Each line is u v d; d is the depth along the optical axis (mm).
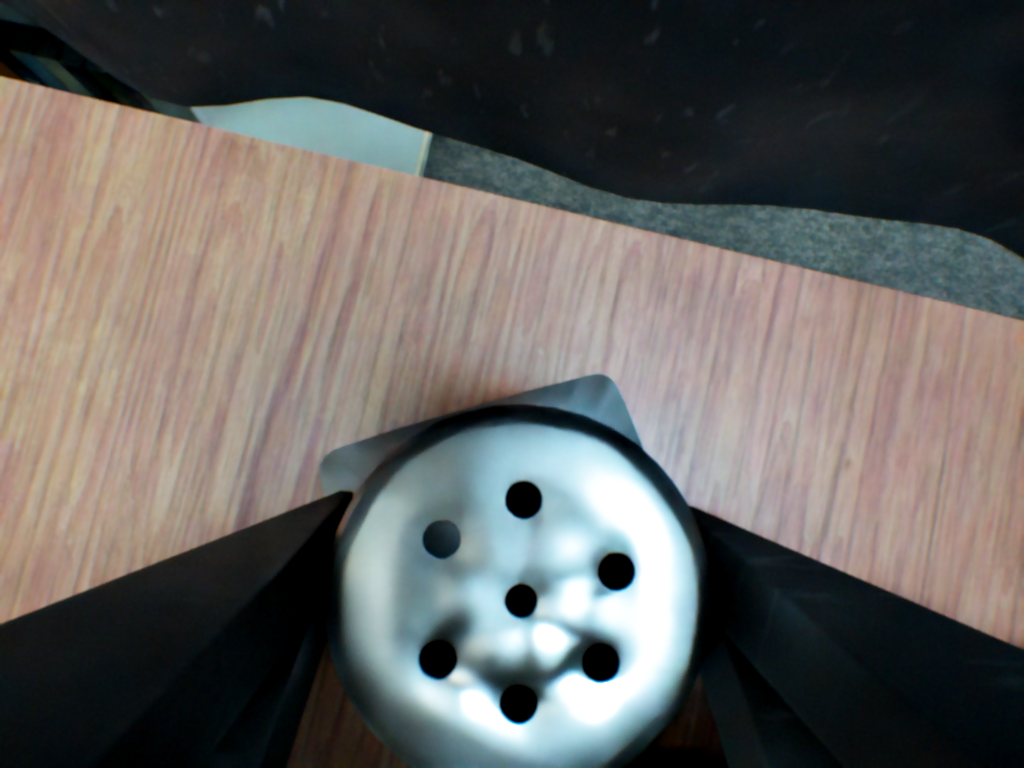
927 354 188
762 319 188
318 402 182
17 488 178
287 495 180
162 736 56
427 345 184
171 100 185
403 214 186
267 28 158
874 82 129
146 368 181
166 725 57
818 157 160
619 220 1027
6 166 184
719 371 186
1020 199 169
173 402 181
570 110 155
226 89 180
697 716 180
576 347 185
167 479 180
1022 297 1039
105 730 51
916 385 188
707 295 187
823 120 143
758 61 123
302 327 183
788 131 148
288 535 88
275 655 80
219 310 183
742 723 88
